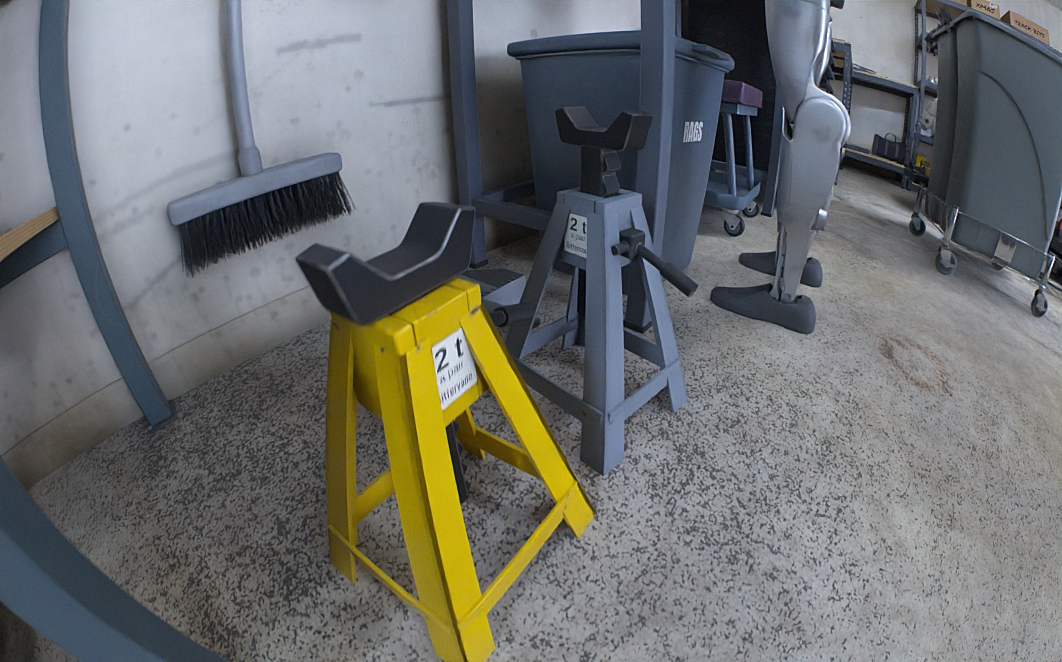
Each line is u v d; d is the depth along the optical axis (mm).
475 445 403
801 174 518
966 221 769
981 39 459
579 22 889
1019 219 614
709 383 535
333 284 160
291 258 617
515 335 478
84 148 291
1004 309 696
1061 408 339
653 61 441
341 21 508
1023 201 582
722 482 395
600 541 349
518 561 274
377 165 676
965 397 441
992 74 490
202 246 469
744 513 358
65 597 62
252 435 457
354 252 707
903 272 879
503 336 648
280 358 605
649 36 427
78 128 272
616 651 257
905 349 571
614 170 369
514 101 849
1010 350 529
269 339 624
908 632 198
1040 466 271
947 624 182
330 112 570
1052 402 362
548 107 668
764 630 251
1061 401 353
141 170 376
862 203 1611
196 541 313
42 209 264
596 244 371
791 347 597
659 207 544
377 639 263
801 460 405
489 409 508
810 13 384
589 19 909
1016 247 653
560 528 364
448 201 826
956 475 327
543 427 286
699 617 273
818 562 294
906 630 201
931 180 1027
